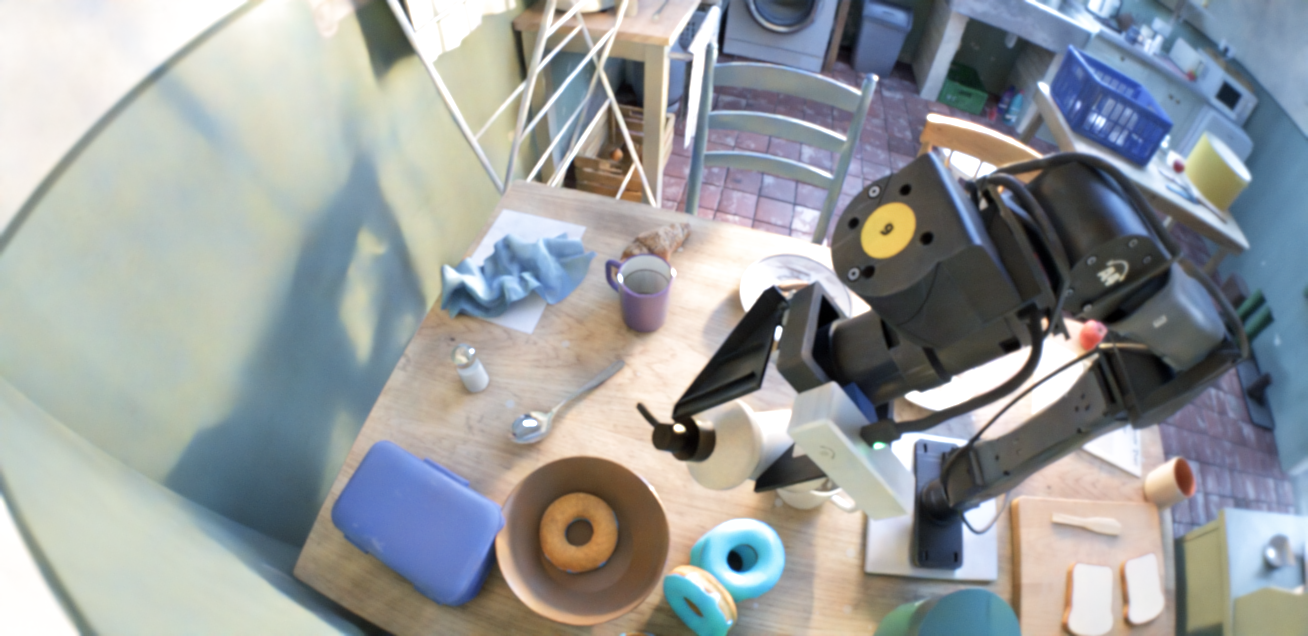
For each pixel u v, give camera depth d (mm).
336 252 957
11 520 114
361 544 503
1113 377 315
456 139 1297
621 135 2230
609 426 684
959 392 706
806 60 2731
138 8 364
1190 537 562
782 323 313
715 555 524
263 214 734
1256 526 450
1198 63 1714
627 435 677
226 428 724
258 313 772
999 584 543
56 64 273
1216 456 1340
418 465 564
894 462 241
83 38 299
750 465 327
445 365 728
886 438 219
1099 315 206
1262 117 1539
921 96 2740
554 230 893
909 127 2524
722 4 3016
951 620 419
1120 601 479
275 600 417
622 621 535
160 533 348
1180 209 1176
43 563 117
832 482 632
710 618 468
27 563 102
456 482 560
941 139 1029
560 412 693
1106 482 617
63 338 377
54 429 328
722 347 328
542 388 714
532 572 545
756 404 709
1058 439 377
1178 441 1407
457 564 499
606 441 671
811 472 317
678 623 535
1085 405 347
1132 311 212
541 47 739
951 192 178
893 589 553
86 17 290
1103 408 323
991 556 559
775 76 1009
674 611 544
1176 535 1172
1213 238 1167
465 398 699
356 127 910
